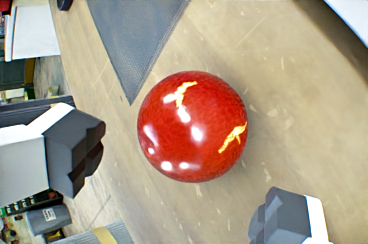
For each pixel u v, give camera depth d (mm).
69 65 248
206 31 108
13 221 5032
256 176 101
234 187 110
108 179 210
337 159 75
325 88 75
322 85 76
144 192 168
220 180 115
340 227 75
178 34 121
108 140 196
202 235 131
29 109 349
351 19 55
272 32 86
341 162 74
